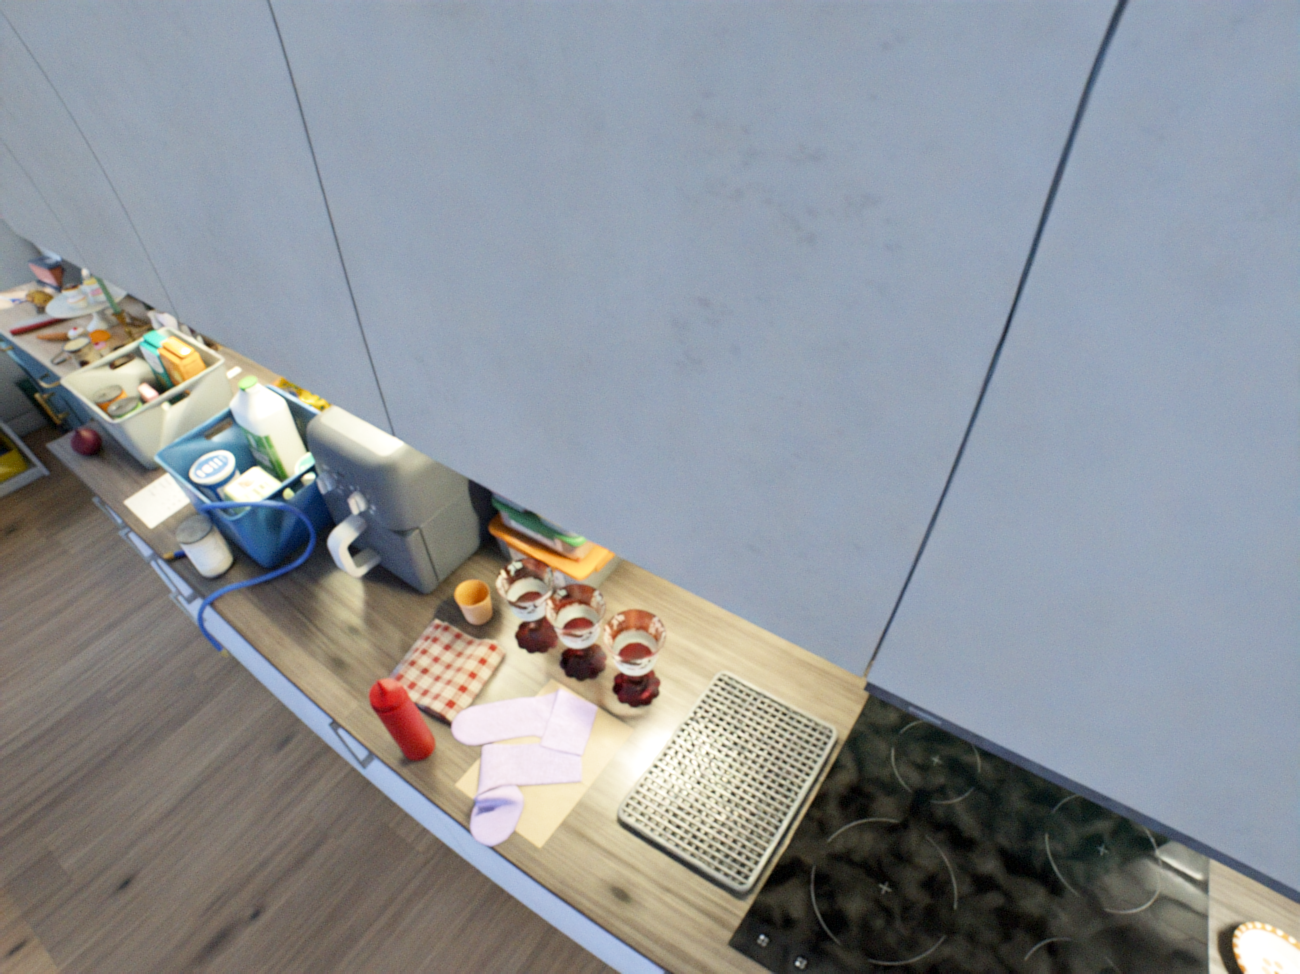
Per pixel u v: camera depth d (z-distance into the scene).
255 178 0.643
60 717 1.957
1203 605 0.354
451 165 0.482
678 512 0.586
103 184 0.891
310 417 1.404
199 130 0.649
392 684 0.918
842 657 0.581
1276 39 0.213
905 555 0.470
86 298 2.081
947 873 0.887
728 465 0.517
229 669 2.121
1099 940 0.810
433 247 0.552
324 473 1.138
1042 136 0.269
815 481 0.477
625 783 1.001
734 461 0.510
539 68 0.389
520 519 1.182
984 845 0.914
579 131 0.404
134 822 1.732
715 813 0.956
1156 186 0.255
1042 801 0.957
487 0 0.376
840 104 0.310
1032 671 0.464
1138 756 0.451
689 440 0.524
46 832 1.704
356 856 1.711
